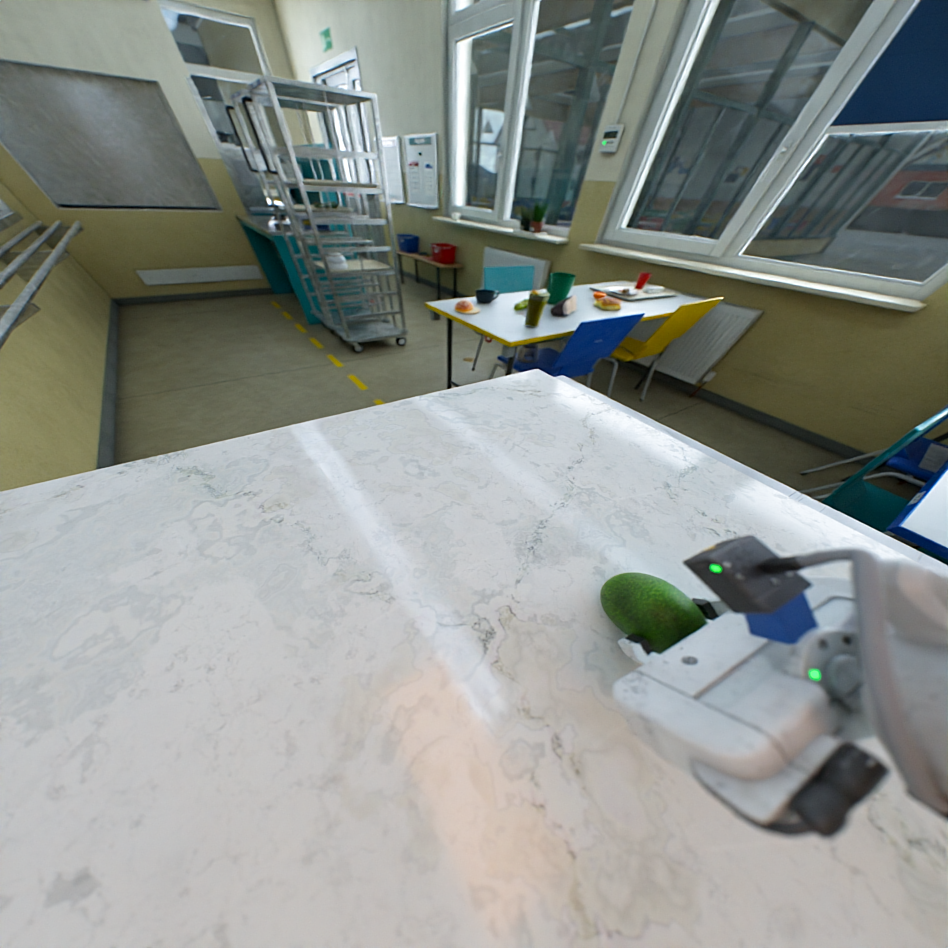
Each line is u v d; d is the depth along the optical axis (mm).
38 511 346
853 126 1324
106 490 372
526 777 209
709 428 2032
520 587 307
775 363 1898
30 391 1326
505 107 2396
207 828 186
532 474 428
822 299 1620
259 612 278
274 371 2326
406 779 205
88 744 210
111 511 350
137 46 2217
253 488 386
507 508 381
